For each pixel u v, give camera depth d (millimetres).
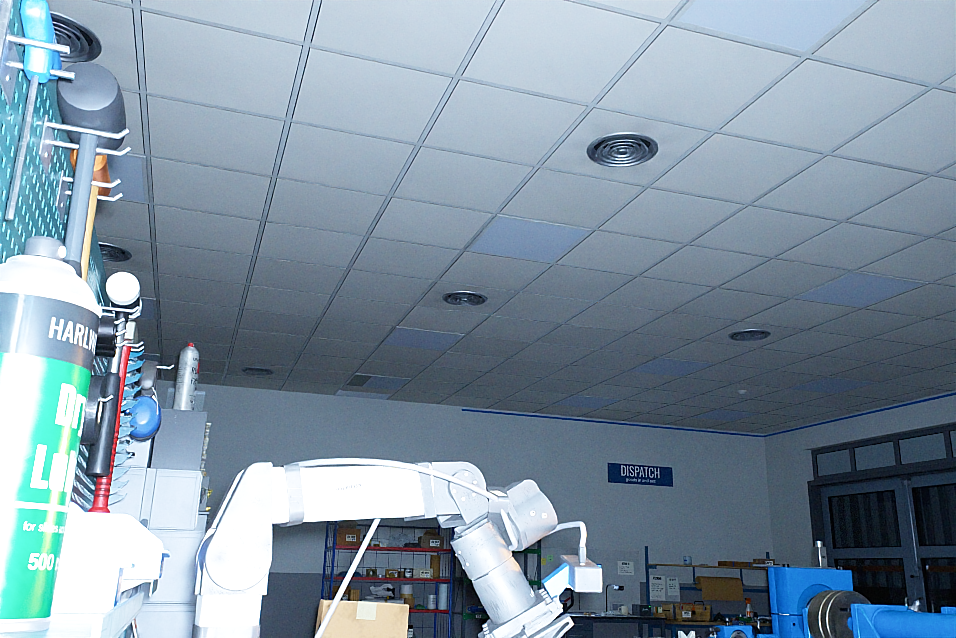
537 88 3535
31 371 428
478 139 3954
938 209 4578
